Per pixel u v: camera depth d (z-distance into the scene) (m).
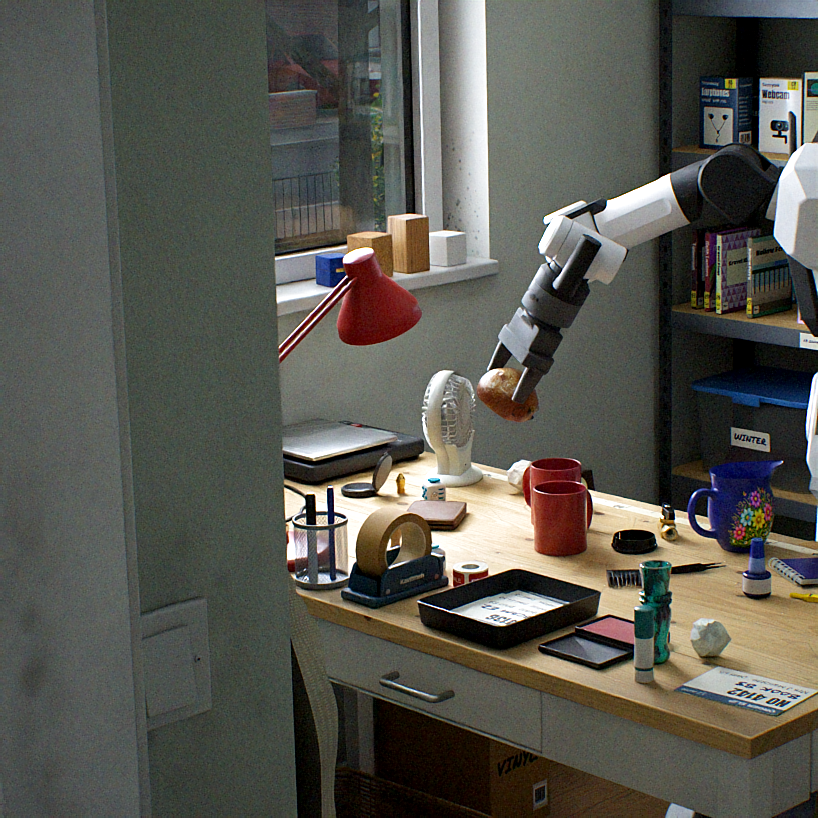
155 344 1.486
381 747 4.231
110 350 1.275
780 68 4.678
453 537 3.398
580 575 3.189
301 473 3.728
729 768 2.604
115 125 1.436
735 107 4.470
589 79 4.419
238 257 1.525
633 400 4.666
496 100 4.242
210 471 1.536
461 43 4.247
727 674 2.765
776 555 3.259
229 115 1.501
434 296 4.204
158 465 1.503
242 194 1.519
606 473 4.640
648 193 3.613
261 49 1.512
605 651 2.857
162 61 1.455
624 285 4.589
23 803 1.279
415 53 4.228
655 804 4.210
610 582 3.128
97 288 1.262
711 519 3.278
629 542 3.285
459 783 4.091
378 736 4.231
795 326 4.406
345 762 4.213
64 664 1.285
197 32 1.471
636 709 2.686
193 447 1.522
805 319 3.591
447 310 4.234
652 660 2.745
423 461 3.862
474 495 3.633
